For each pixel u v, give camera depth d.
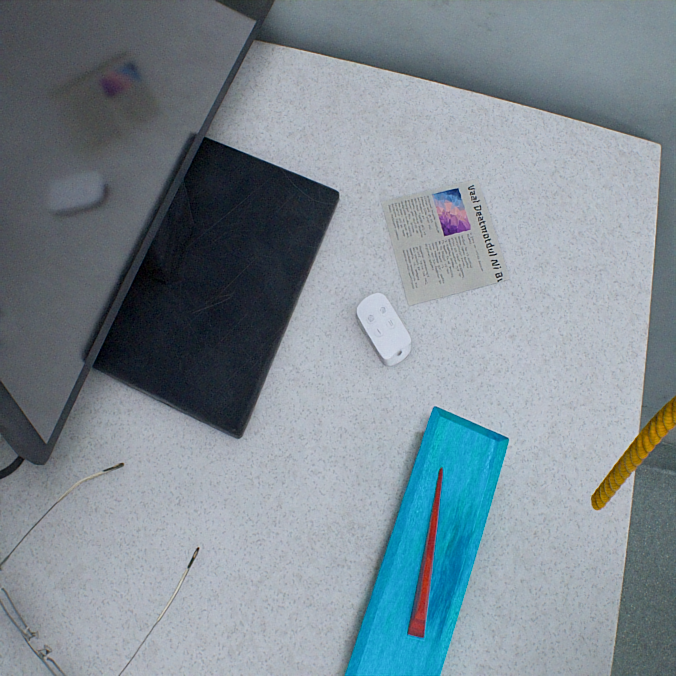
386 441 0.790
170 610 0.731
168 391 0.791
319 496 0.770
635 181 0.898
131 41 0.548
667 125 0.934
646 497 1.598
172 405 0.791
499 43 0.913
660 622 1.509
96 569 0.743
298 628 0.727
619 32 0.852
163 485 0.773
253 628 0.726
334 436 0.791
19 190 0.476
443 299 0.844
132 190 0.618
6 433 0.571
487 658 0.718
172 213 0.788
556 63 0.912
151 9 0.559
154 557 0.748
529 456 0.785
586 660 0.716
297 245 0.849
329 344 0.825
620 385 0.811
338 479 0.776
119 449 0.785
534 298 0.845
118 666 0.712
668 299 1.193
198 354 0.805
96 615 0.728
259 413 0.799
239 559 0.749
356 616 0.731
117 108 0.559
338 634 0.725
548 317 0.837
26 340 0.534
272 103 0.931
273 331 0.814
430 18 0.912
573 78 0.922
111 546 0.751
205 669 0.713
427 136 0.916
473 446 0.732
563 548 0.753
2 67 0.424
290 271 0.838
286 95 0.935
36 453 0.597
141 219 0.648
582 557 0.750
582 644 0.721
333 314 0.837
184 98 0.656
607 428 0.795
